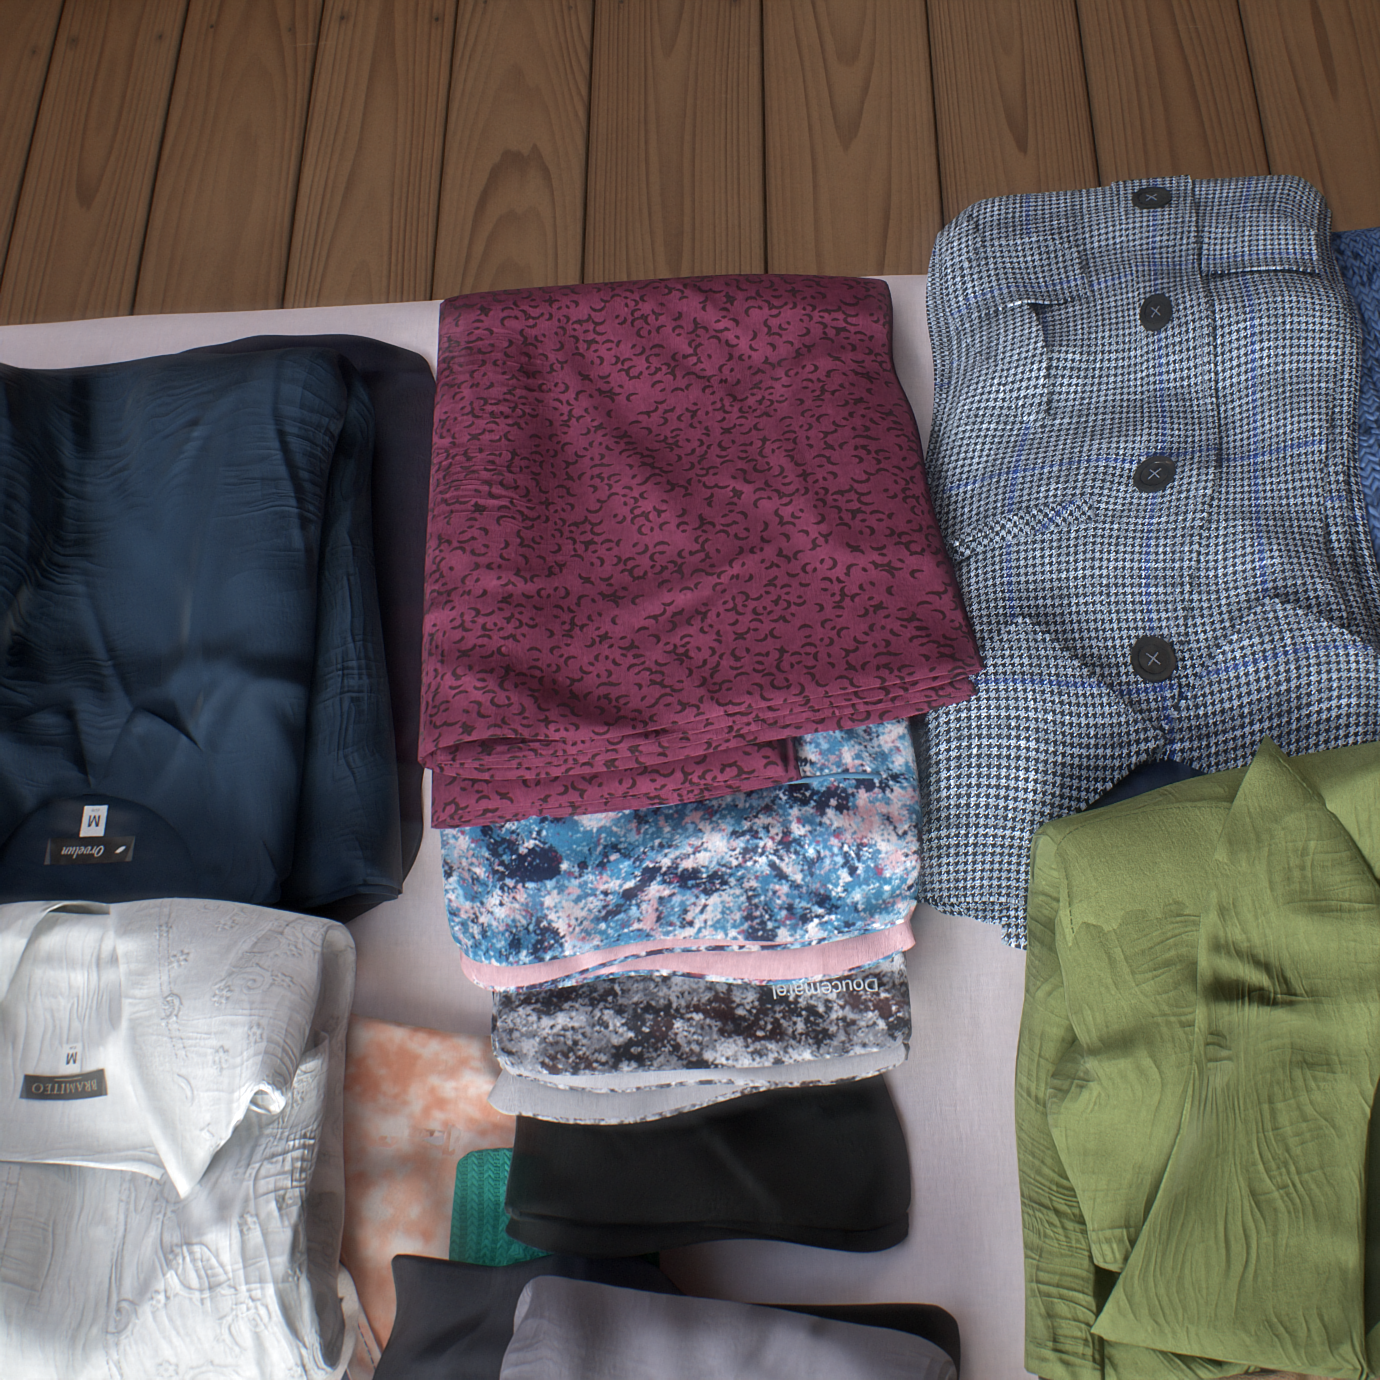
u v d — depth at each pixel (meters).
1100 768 1.044
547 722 1.037
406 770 1.096
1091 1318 0.925
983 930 1.046
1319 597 1.046
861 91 2.121
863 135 2.093
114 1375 0.859
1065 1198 0.954
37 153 2.138
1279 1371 0.920
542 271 2.029
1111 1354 0.927
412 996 1.041
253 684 1.053
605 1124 0.962
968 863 1.034
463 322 1.183
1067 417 1.140
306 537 1.095
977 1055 1.015
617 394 1.169
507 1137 0.997
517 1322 0.896
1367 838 0.984
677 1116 0.968
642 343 1.182
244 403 1.117
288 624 1.070
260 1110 0.909
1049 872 1.016
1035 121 2.093
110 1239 0.899
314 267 2.045
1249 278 1.160
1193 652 1.063
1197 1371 0.919
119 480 1.163
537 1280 0.883
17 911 0.995
